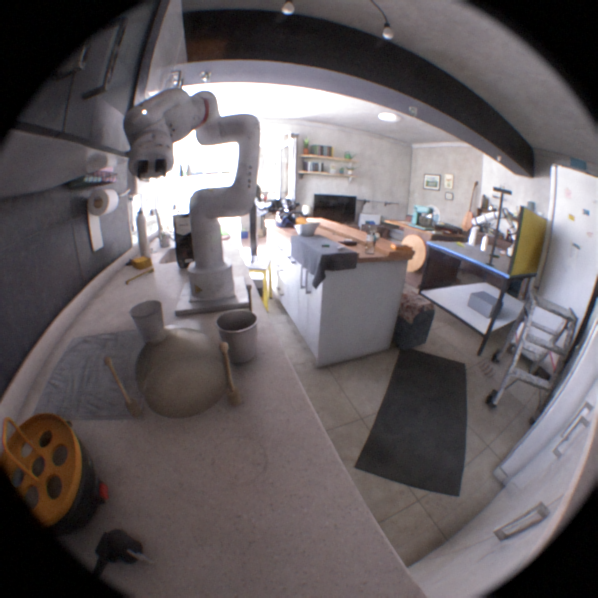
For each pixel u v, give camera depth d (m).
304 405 0.334
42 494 0.070
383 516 0.755
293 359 1.792
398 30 0.797
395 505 0.799
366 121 3.483
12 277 0.226
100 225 0.707
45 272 0.366
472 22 0.391
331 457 0.257
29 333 0.283
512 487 0.513
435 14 0.470
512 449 0.899
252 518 0.180
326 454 0.261
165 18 0.206
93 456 0.193
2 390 0.150
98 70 0.115
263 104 2.807
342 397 1.458
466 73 1.081
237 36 0.769
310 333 1.734
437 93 1.320
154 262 0.968
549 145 1.535
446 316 2.436
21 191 0.193
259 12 0.678
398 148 4.642
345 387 1.538
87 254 0.613
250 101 2.635
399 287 1.649
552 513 0.110
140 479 0.192
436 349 1.899
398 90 1.247
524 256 1.401
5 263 0.197
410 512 0.750
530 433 0.762
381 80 1.180
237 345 0.385
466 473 0.872
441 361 1.745
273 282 2.707
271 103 2.783
